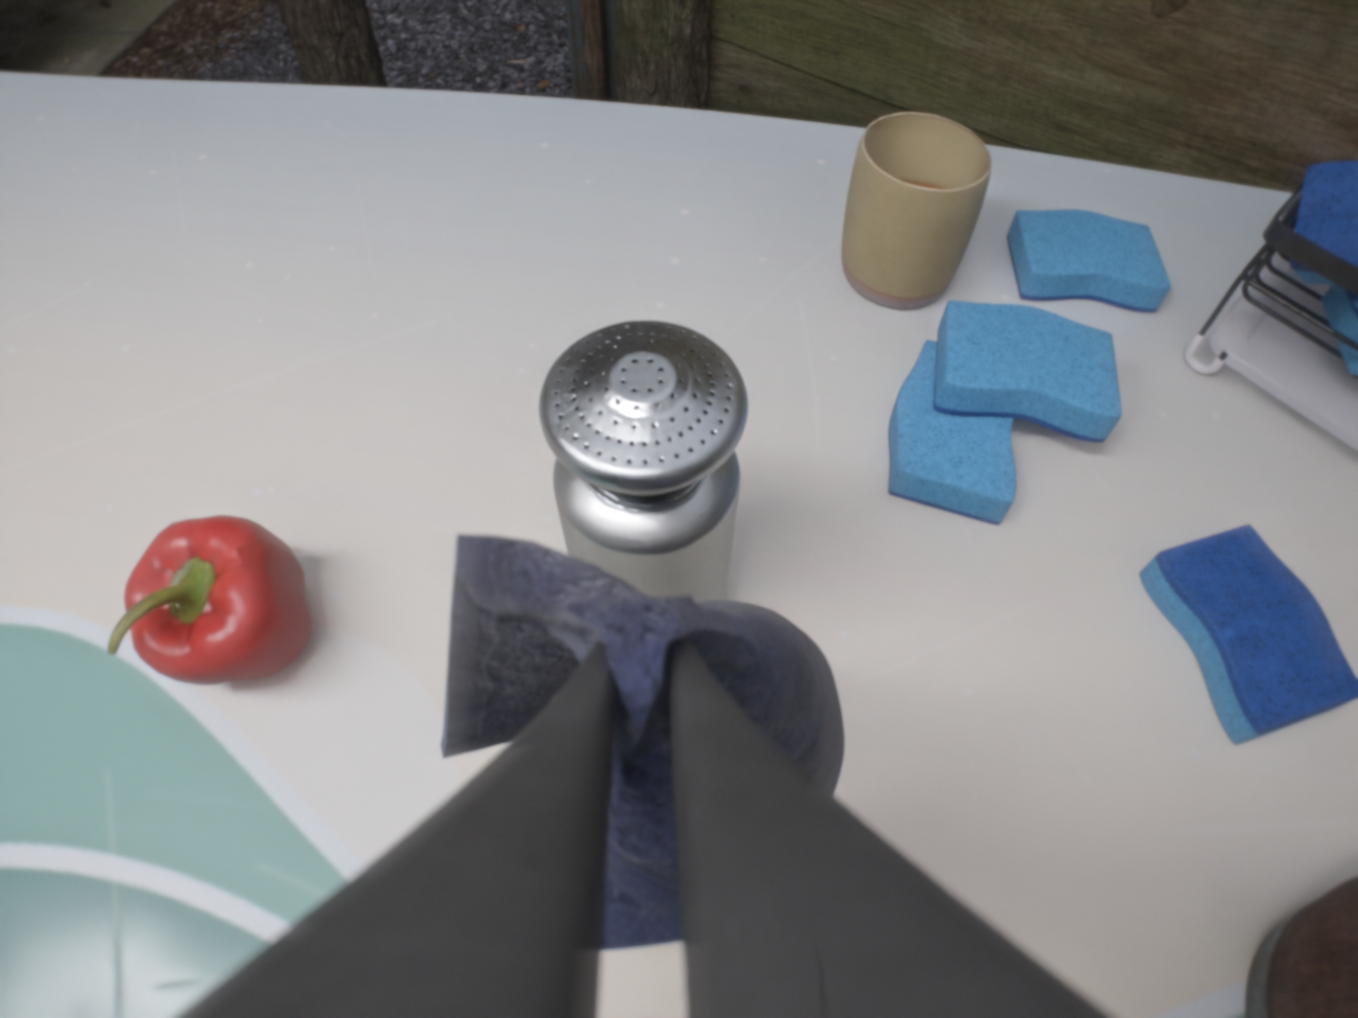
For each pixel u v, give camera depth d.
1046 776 0.375
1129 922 0.337
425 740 0.386
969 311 0.473
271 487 0.466
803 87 1.279
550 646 0.166
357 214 0.604
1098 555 0.442
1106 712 0.392
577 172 0.629
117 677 0.399
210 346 0.529
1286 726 0.373
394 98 0.693
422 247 0.581
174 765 0.375
